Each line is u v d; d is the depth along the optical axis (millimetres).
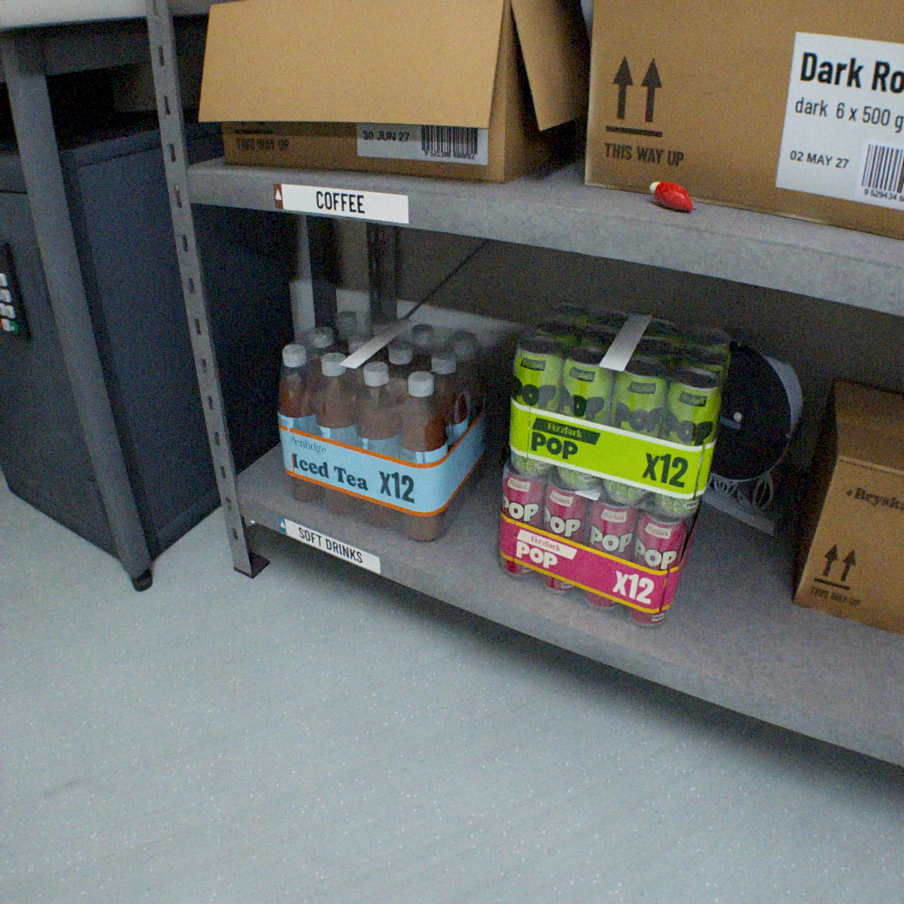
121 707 793
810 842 638
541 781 722
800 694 636
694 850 643
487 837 667
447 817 687
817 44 471
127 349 905
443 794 710
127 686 821
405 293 1229
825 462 728
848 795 679
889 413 721
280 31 639
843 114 482
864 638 692
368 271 1179
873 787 683
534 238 569
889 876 595
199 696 815
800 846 635
